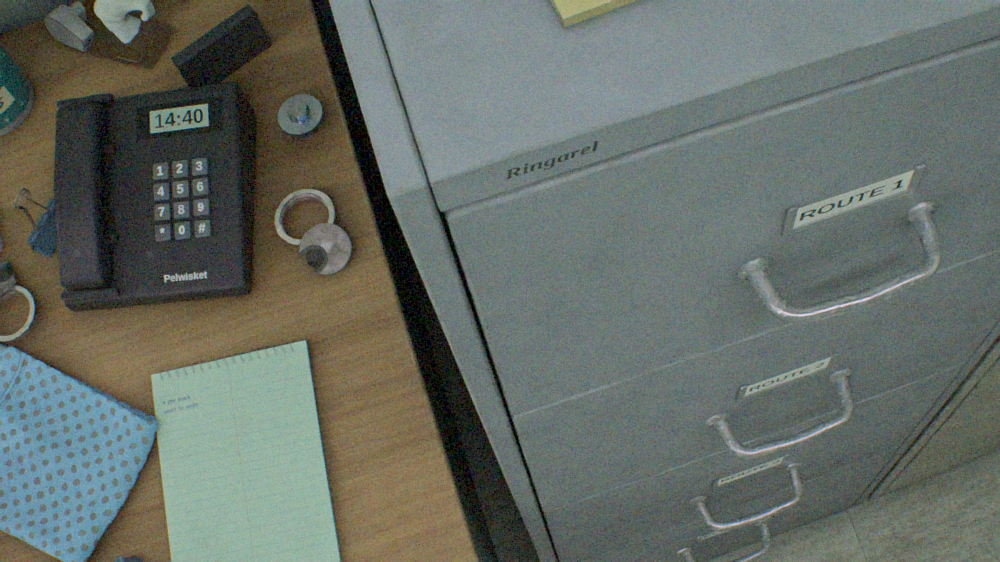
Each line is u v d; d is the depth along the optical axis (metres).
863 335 0.908
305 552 1.036
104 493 1.067
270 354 1.109
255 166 1.195
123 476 1.071
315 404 1.088
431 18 0.530
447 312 0.625
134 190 1.144
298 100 1.176
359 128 1.725
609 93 0.507
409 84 0.518
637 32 0.517
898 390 1.122
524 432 0.856
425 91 0.516
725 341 0.811
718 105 0.514
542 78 0.513
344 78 1.605
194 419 1.093
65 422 1.103
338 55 1.554
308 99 1.188
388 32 0.530
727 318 0.769
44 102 1.256
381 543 1.041
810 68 0.508
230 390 1.100
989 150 0.652
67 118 1.125
